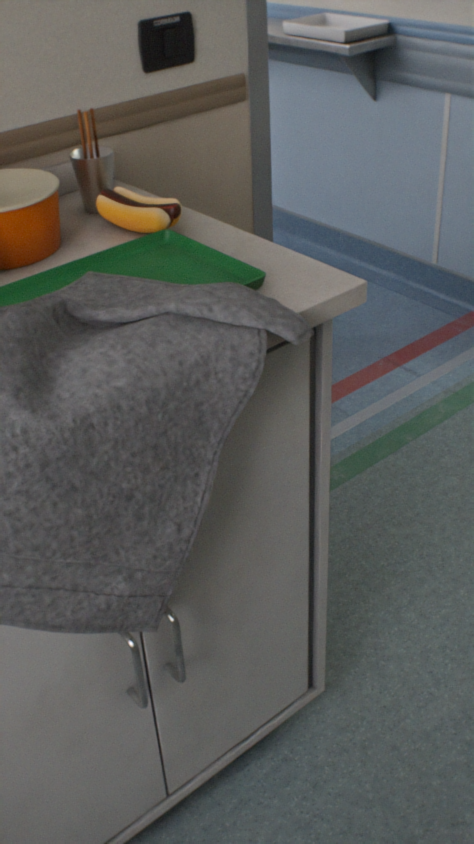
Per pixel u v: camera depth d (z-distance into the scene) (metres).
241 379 0.935
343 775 1.454
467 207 2.717
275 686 1.399
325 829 1.373
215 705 1.304
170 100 1.447
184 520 0.992
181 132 1.498
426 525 1.975
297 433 1.150
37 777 1.097
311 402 1.154
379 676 1.625
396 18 2.636
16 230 1.107
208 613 1.190
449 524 1.973
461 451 2.203
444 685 1.596
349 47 2.541
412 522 1.987
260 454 1.117
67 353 0.885
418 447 2.230
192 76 1.464
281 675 1.397
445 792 1.413
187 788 1.348
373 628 1.726
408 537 1.945
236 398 0.949
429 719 1.536
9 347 0.830
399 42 2.645
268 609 1.286
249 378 0.938
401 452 2.216
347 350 2.678
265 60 1.548
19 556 0.851
